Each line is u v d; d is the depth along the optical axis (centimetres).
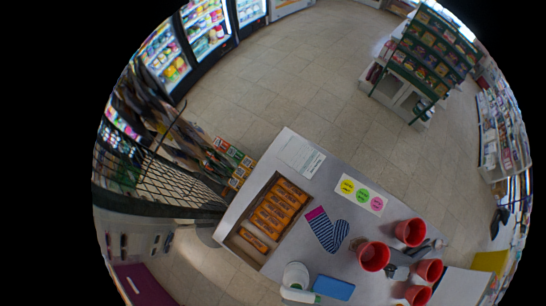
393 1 193.9
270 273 60.0
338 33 192.0
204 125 154.6
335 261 62.6
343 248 63.6
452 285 115.7
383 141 165.9
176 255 131.8
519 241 107.3
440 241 63.0
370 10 227.7
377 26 209.3
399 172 162.3
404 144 167.8
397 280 62.8
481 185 173.8
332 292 59.1
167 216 32.5
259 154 154.3
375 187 68.1
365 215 66.1
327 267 62.0
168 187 141.7
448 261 152.3
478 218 165.1
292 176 66.2
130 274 73.4
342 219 65.2
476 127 192.1
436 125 177.7
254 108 161.0
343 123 165.2
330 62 178.2
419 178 163.5
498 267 85.3
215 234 60.5
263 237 61.9
